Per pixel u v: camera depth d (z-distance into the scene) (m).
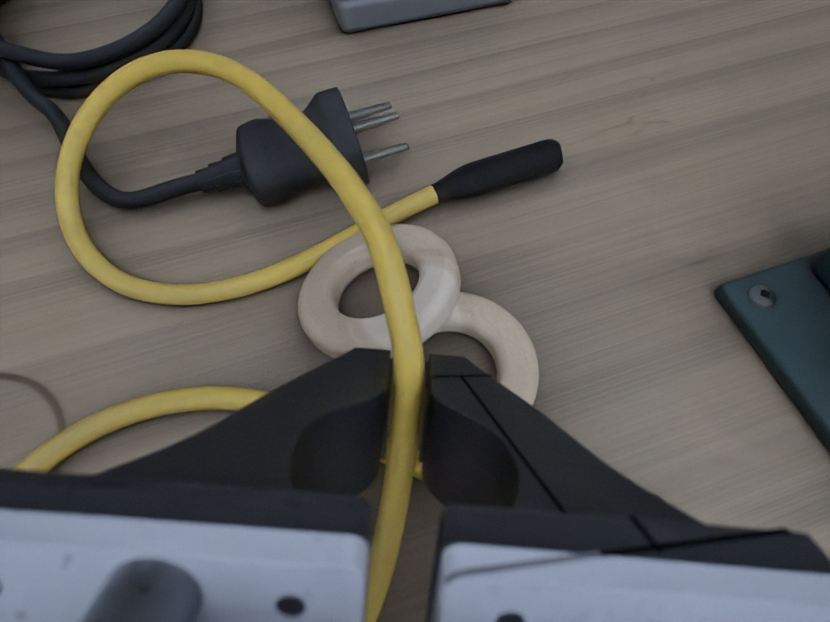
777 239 0.186
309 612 0.054
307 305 0.161
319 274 0.168
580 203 0.195
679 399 0.159
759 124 0.213
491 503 0.098
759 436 0.153
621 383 0.161
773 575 0.056
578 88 0.225
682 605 0.053
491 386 0.113
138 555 0.051
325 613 0.054
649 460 0.150
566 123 0.215
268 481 0.076
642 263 0.182
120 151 0.211
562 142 0.210
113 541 0.052
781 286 0.170
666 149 0.208
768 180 0.199
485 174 0.187
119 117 0.220
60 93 0.222
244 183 0.191
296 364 0.166
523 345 0.156
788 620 0.054
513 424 0.098
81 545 0.051
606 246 0.186
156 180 0.203
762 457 0.150
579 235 0.188
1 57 0.209
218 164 0.188
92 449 0.154
